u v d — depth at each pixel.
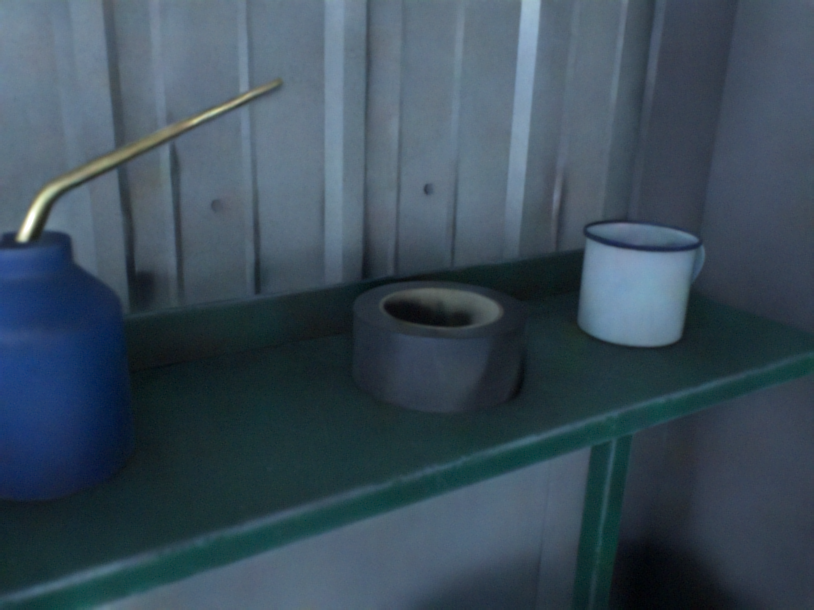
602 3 0.832
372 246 0.768
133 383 0.482
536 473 0.989
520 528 1.005
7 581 0.304
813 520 0.903
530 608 1.071
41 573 0.309
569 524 1.060
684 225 0.959
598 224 0.611
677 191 0.932
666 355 0.557
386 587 0.905
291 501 0.364
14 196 0.583
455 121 0.774
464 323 0.535
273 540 0.355
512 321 0.474
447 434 0.432
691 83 0.888
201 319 0.511
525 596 1.056
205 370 0.504
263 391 0.477
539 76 0.797
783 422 0.917
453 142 0.781
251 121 0.662
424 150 0.767
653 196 0.912
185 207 0.656
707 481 1.027
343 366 0.518
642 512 1.105
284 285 0.729
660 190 0.915
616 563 1.109
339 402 0.466
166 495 0.365
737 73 0.902
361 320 0.471
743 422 0.965
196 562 0.336
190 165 0.647
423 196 0.783
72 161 0.594
